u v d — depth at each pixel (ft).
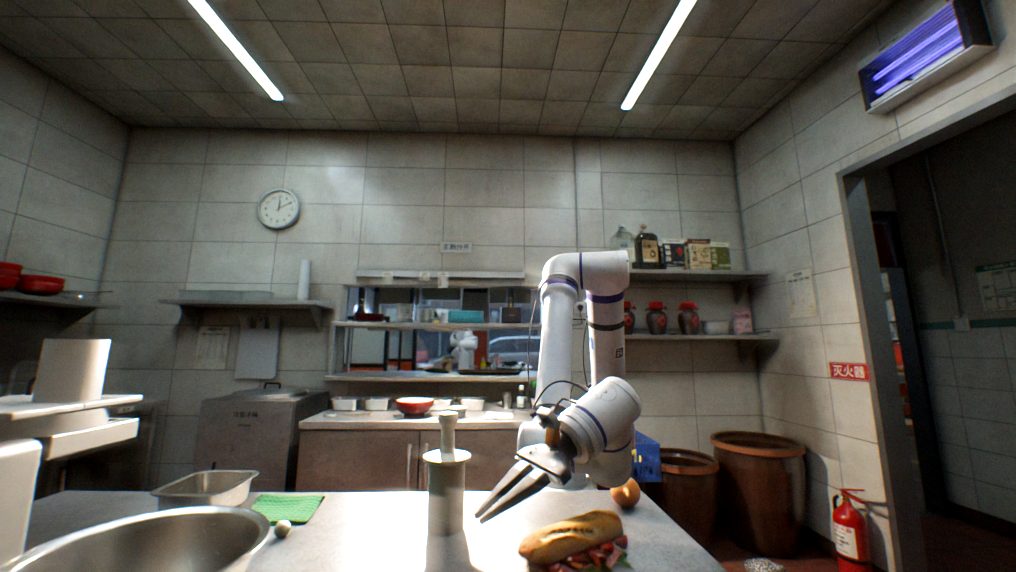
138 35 6.754
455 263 9.324
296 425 7.156
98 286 8.844
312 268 9.160
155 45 6.991
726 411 8.949
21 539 2.012
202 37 6.819
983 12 4.858
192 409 8.479
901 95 5.717
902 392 10.159
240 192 9.426
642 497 3.220
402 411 6.652
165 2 6.097
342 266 9.198
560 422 2.465
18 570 1.563
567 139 10.043
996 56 4.776
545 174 9.839
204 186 9.416
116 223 9.160
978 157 8.338
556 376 3.180
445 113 9.115
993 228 8.073
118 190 9.303
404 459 6.377
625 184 9.880
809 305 7.663
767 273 8.599
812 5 6.102
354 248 9.289
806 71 7.593
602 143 10.063
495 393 8.813
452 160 9.805
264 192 9.451
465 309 31.112
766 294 8.894
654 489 7.508
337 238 9.316
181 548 2.052
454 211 9.560
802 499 7.140
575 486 4.493
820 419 7.371
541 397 3.088
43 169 7.665
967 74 5.086
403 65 7.544
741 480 7.366
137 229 9.155
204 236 9.192
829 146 7.252
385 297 30.950
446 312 13.403
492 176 9.770
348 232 9.354
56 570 1.706
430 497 2.644
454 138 9.918
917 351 9.391
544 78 7.896
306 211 9.406
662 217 9.758
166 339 8.725
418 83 8.065
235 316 8.884
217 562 2.031
